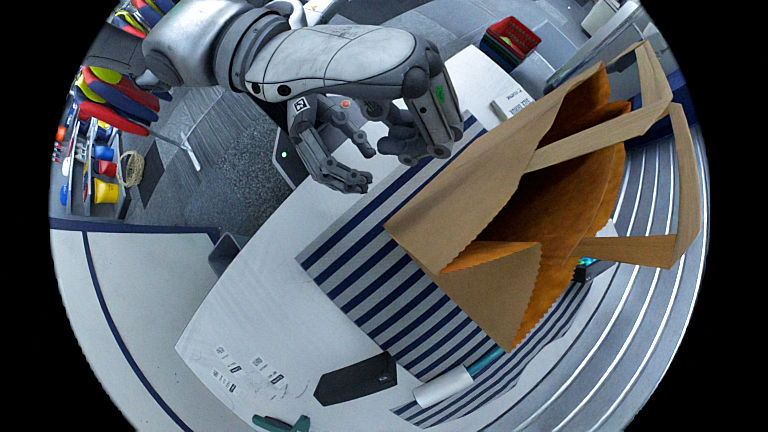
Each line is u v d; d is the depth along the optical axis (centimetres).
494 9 142.5
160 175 128.4
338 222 35.1
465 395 32.2
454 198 13.9
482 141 27.1
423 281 34.4
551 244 10.7
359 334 33.9
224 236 91.3
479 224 7.7
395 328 33.7
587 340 29.1
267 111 66.3
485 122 36.9
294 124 22.3
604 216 7.6
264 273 34.7
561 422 16.1
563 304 33.6
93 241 25.8
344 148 36.4
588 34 140.4
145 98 57.6
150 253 57.4
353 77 9.8
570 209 11.4
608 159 9.4
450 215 11.6
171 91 70.6
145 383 17.8
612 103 8.6
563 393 23.0
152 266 54.7
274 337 33.7
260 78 10.2
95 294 18.0
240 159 128.6
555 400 23.3
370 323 33.9
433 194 22.2
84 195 59.0
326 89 10.9
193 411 25.7
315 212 35.6
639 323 16.6
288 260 34.9
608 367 17.3
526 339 33.1
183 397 27.2
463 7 141.4
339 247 34.8
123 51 8.4
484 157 16.2
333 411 32.1
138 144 131.9
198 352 32.7
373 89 10.1
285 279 34.6
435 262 7.9
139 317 33.9
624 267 31.4
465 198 11.9
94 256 24.1
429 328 33.7
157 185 127.7
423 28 137.6
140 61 13.9
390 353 33.4
